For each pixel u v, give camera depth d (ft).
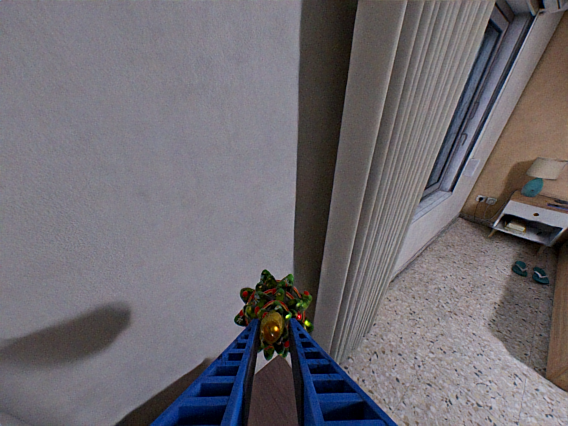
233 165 1.314
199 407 0.187
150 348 1.499
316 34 1.301
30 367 1.065
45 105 0.749
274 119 1.363
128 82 0.859
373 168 1.647
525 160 6.980
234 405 0.186
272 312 0.402
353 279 2.321
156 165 1.047
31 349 1.035
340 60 1.505
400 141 1.682
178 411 0.186
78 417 1.361
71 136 0.821
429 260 6.493
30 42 0.677
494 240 7.450
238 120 1.215
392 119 1.456
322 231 2.344
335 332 2.910
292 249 2.116
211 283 1.611
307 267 2.471
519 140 6.955
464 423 3.153
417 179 2.337
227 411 0.179
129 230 1.092
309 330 0.672
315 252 2.443
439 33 1.388
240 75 1.120
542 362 3.899
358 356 4.004
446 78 1.738
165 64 0.909
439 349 4.114
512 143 7.105
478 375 3.715
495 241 7.393
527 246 7.123
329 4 1.273
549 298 5.195
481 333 4.401
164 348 1.583
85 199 0.927
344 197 1.677
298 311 0.582
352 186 1.620
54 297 1.006
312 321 3.305
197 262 1.447
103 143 0.888
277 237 1.886
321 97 1.535
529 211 6.439
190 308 1.581
